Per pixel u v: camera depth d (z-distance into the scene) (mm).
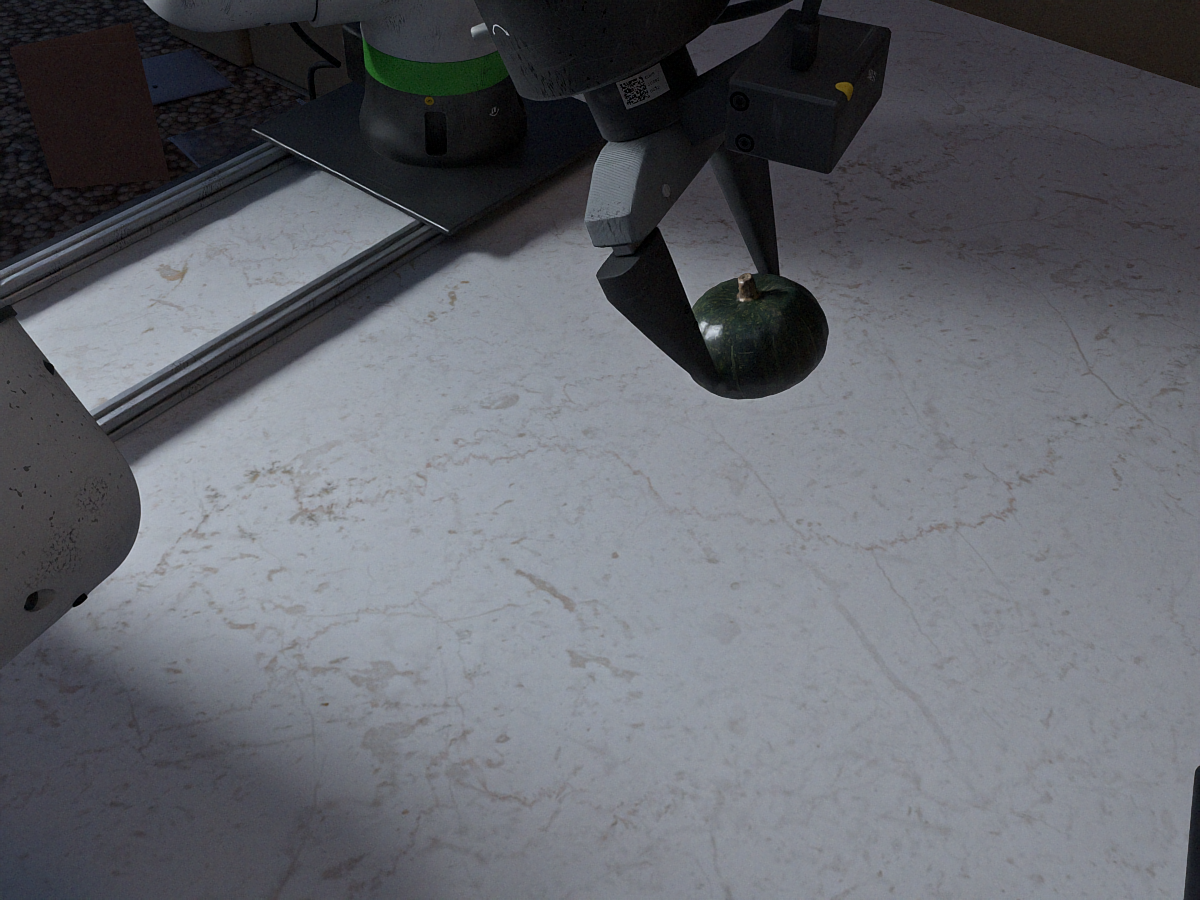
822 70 464
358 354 913
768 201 598
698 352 548
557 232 1042
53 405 404
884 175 1133
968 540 799
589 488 820
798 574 772
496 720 684
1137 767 679
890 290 1000
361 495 807
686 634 733
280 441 841
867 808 653
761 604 753
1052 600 764
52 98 2385
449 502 805
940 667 723
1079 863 635
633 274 502
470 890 611
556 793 652
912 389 909
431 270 995
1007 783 668
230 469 819
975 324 971
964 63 1308
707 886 617
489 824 637
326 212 1050
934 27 1371
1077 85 1281
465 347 924
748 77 462
